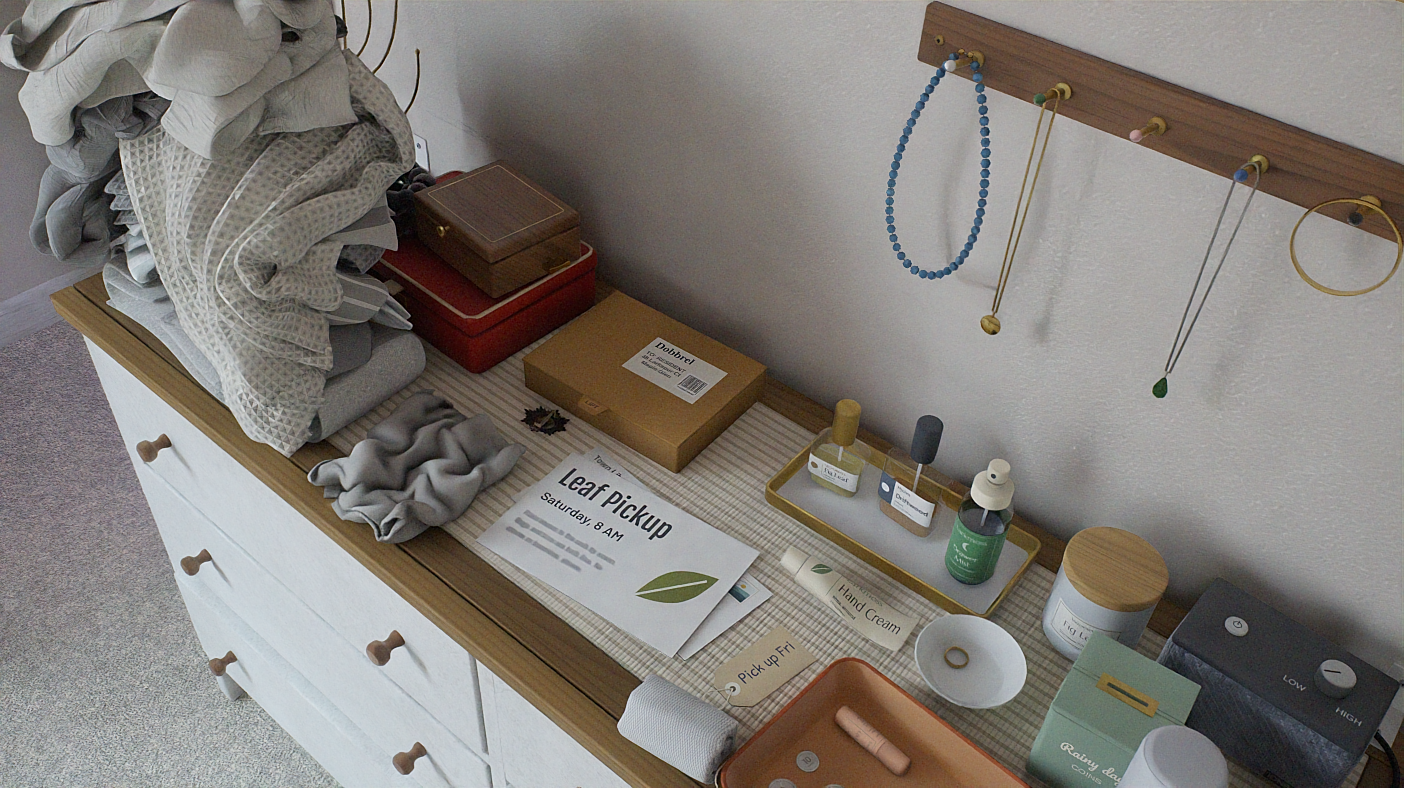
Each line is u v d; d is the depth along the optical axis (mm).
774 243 1165
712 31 1081
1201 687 893
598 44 1189
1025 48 870
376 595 1099
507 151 1381
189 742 1730
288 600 1299
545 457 1131
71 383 2302
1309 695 854
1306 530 932
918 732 910
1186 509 998
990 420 1094
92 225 1158
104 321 1254
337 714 1399
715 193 1185
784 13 1017
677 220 1243
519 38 1265
